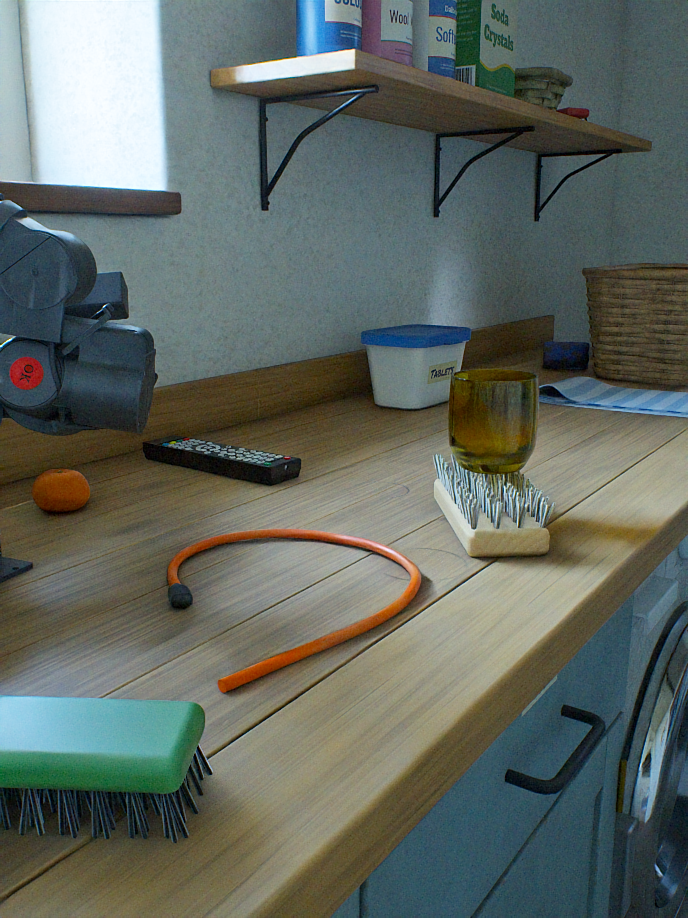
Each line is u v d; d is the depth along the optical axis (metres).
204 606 0.619
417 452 1.067
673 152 2.343
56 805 0.397
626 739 1.080
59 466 0.984
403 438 1.141
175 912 0.338
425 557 0.715
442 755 0.458
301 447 1.093
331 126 1.344
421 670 0.527
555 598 0.632
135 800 0.376
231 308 1.213
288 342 1.328
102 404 0.616
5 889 0.350
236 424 1.225
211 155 1.142
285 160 1.194
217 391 1.182
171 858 0.367
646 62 2.337
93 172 1.157
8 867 0.362
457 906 0.589
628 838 0.995
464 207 1.733
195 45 1.093
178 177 1.100
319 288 1.374
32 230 0.595
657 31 2.307
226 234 1.185
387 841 0.419
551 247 2.127
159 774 0.368
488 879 0.632
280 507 0.849
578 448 1.086
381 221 1.494
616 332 1.579
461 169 1.585
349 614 0.606
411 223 1.576
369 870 0.408
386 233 1.512
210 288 1.173
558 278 2.191
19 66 1.185
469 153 1.720
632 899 1.041
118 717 0.402
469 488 0.803
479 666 0.532
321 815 0.394
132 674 0.522
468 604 0.622
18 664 0.535
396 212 1.529
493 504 0.702
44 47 1.162
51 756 0.373
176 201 1.069
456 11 1.311
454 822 0.566
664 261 2.411
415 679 0.516
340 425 1.222
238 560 0.708
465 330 1.366
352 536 0.737
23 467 0.945
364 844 0.400
